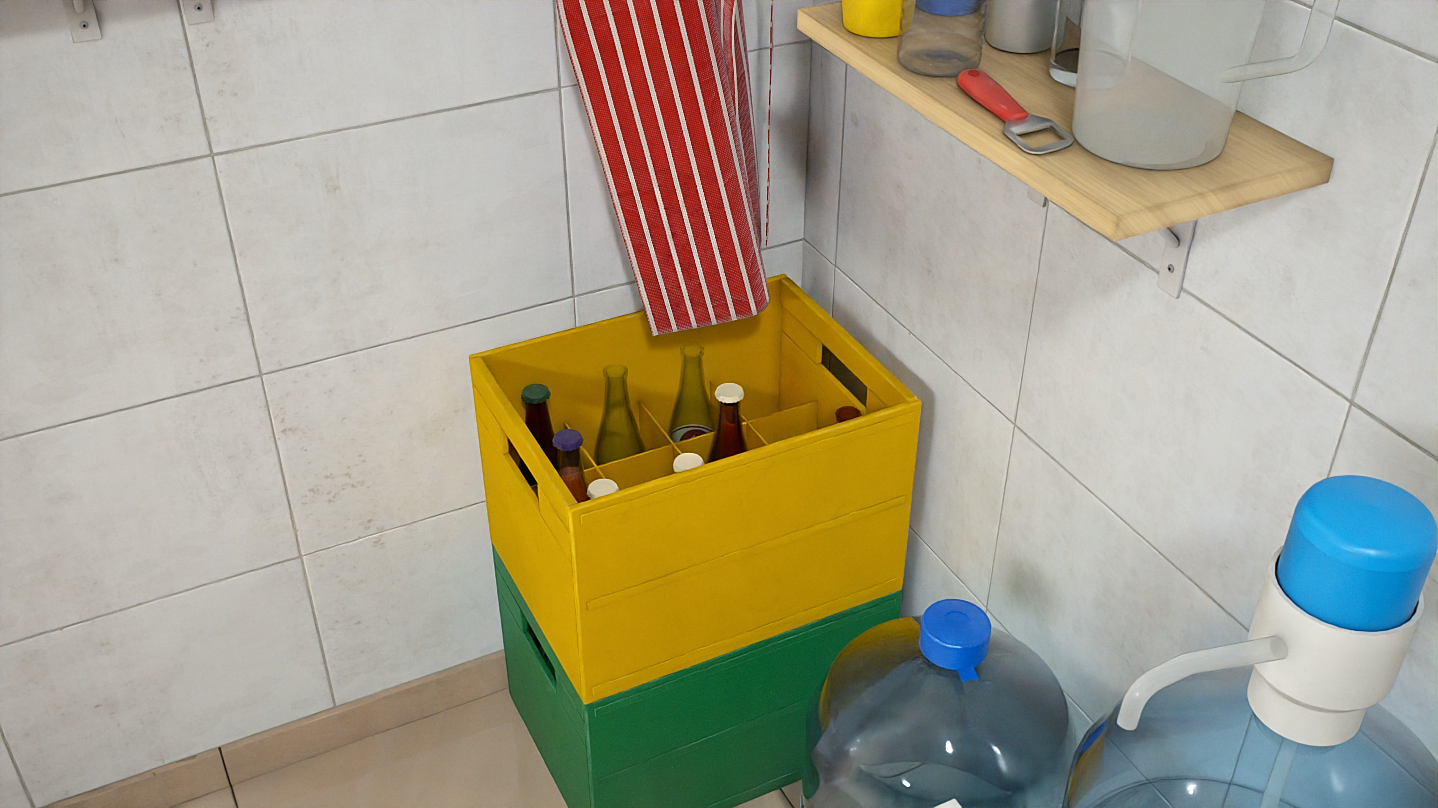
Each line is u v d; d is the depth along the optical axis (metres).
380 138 1.420
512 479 1.543
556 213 1.559
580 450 1.649
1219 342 1.135
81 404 1.423
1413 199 0.937
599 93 1.407
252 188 1.386
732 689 1.621
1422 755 1.057
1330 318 1.026
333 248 1.459
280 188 1.399
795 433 1.731
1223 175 0.963
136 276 1.380
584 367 1.653
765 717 1.674
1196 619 1.253
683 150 1.436
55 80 1.253
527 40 1.436
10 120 1.253
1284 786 1.206
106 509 1.498
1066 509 1.388
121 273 1.372
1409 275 0.955
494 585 1.806
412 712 1.845
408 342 1.559
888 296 1.591
